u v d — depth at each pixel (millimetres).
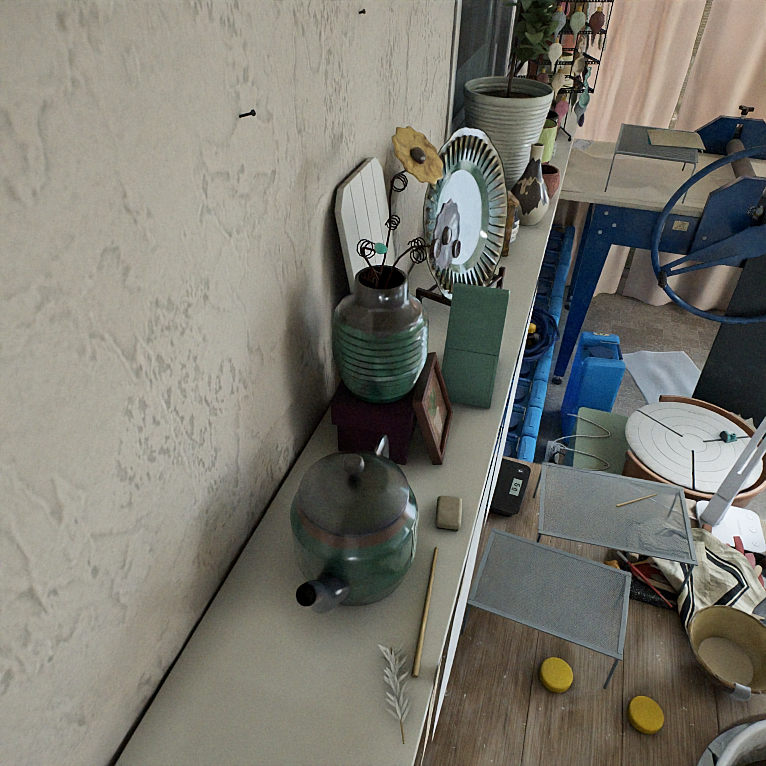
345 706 522
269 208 548
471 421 806
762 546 1558
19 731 378
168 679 537
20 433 330
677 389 2824
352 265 725
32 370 329
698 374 2920
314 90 585
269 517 677
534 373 2277
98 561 417
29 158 296
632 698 1270
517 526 1609
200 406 508
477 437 783
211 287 483
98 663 444
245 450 608
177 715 514
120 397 403
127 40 343
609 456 1962
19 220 300
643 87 2800
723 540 1570
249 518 657
